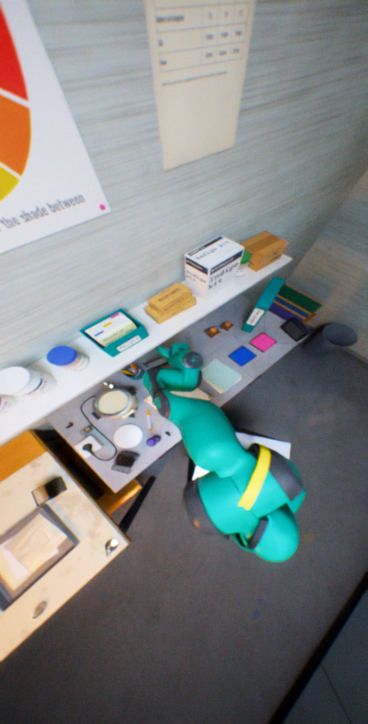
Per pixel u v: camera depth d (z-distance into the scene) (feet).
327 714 3.284
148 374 2.026
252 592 4.481
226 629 4.232
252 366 3.727
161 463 5.506
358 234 4.271
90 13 0.766
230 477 1.158
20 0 0.666
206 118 1.288
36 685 3.853
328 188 3.139
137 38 0.880
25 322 1.664
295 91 1.530
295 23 1.191
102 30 0.811
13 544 2.650
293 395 6.425
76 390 1.986
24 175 0.988
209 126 1.337
